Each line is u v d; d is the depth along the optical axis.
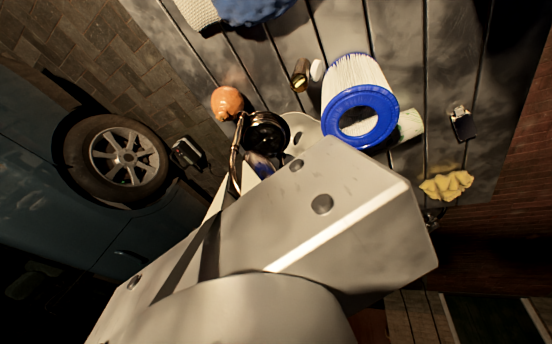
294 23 0.315
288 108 0.428
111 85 1.320
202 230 0.075
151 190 1.425
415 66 0.328
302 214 0.053
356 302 0.059
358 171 0.052
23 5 1.043
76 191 1.109
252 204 0.073
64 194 1.022
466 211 1.586
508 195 1.386
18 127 0.931
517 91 0.326
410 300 3.092
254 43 0.347
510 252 1.896
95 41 1.117
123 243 1.211
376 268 0.053
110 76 1.273
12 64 0.993
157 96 1.318
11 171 0.891
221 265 0.058
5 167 0.879
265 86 0.401
